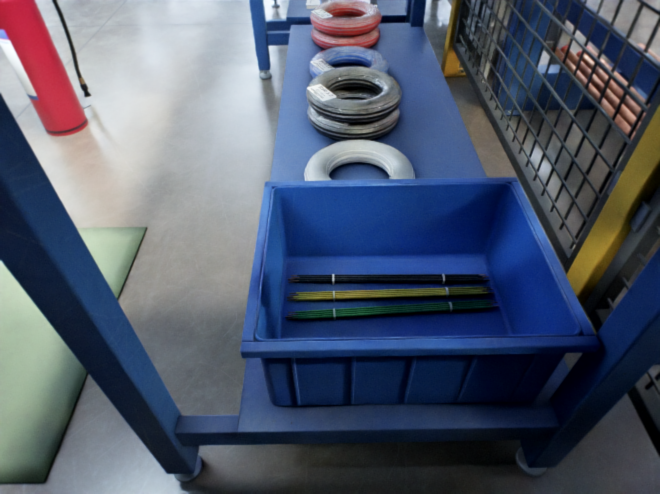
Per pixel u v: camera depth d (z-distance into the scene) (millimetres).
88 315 370
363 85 1042
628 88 645
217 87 1538
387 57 1296
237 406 738
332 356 456
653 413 593
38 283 340
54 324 378
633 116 1093
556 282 506
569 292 495
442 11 2033
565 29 801
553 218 863
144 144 1294
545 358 487
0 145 271
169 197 1123
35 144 1301
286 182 641
